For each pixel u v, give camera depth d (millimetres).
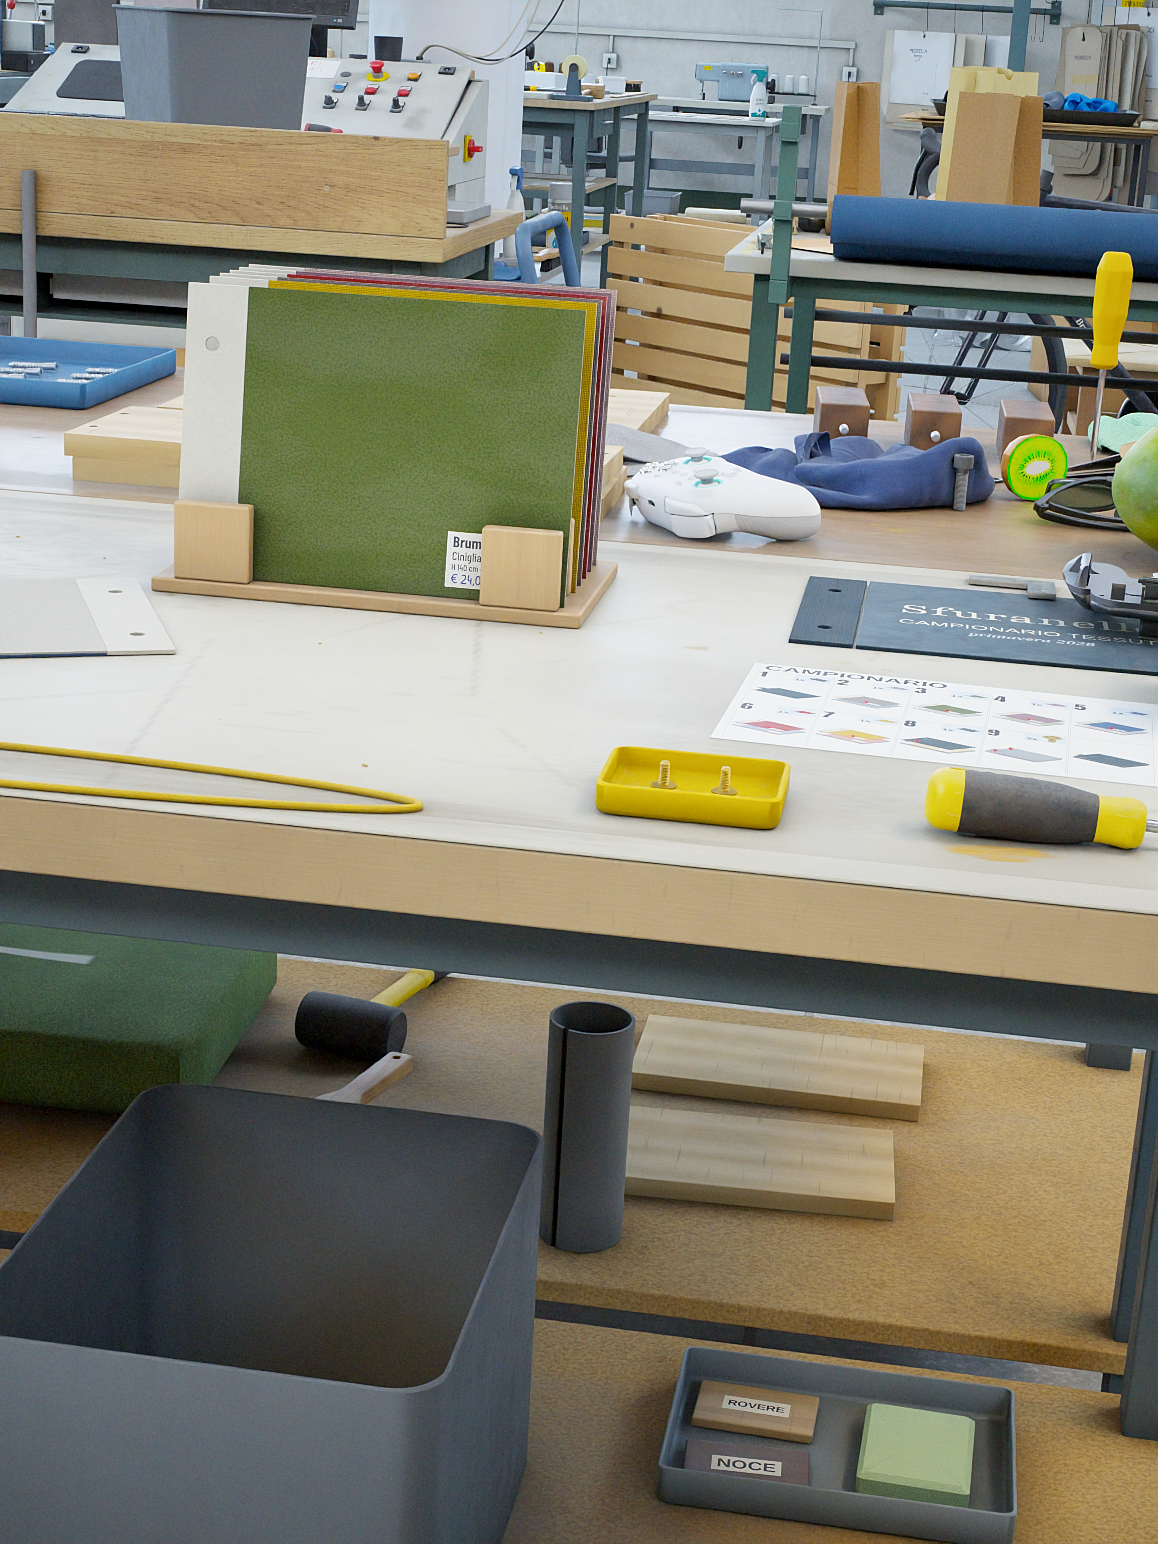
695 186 15892
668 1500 1710
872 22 15424
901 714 1371
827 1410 1836
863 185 4547
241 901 1213
